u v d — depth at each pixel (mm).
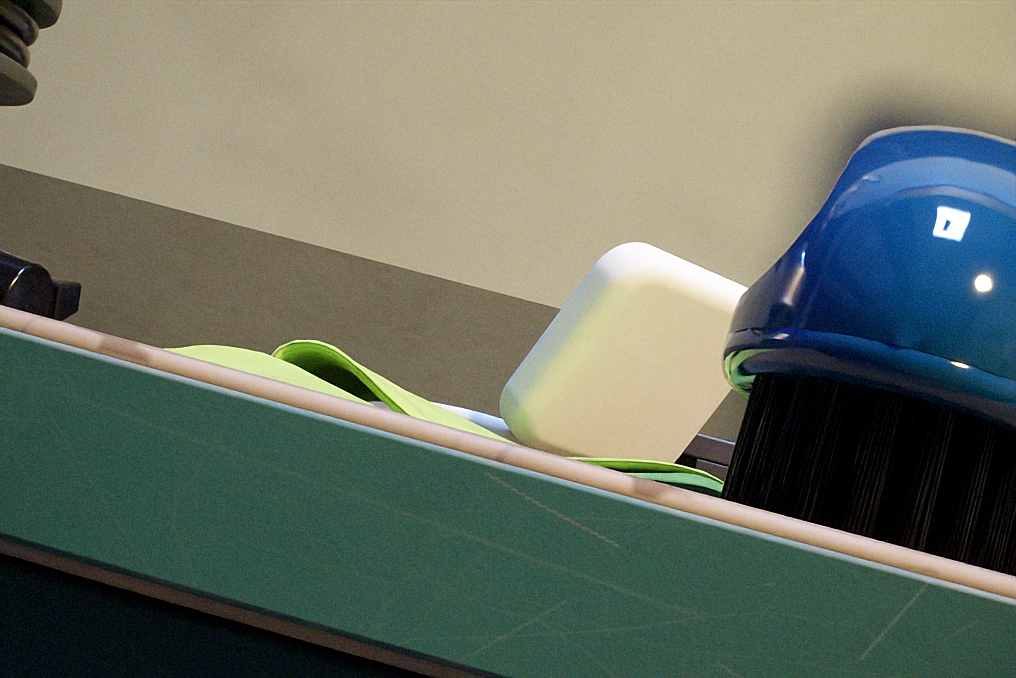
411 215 1039
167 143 1052
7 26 469
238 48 1055
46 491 321
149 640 344
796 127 1029
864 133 1026
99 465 321
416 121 1043
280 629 319
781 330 338
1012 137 1020
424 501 317
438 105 1044
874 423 330
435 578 315
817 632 310
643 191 1031
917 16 1030
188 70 1055
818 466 333
